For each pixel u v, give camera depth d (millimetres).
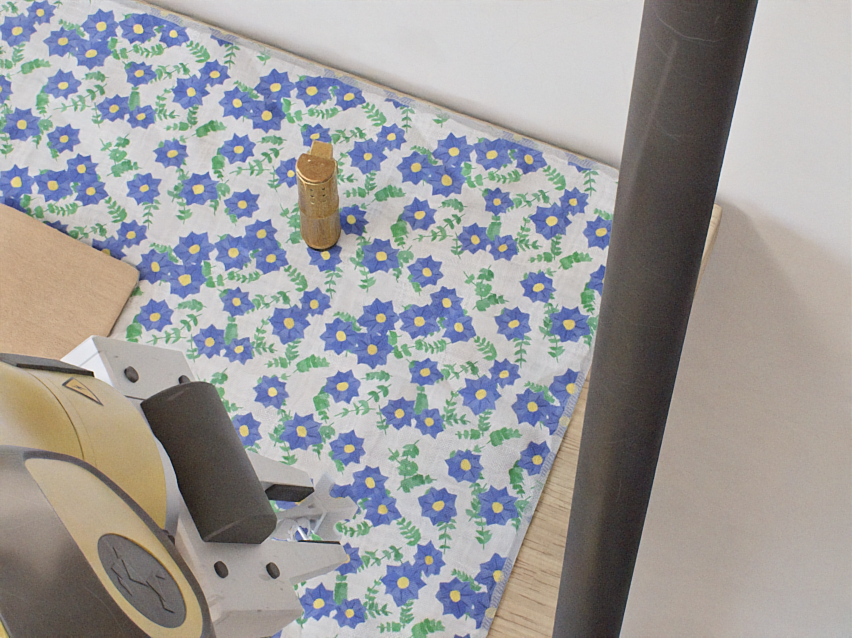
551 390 1062
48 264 1079
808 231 1123
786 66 1019
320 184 1040
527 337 1075
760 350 1240
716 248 1170
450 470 1042
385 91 1140
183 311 1080
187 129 1128
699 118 502
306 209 1062
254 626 780
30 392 692
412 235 1101
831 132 1047
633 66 1065
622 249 562
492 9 1071
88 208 1106
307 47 1163
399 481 1039
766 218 1128
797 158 1075
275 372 1065
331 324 1077
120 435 717
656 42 485
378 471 1042
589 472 677
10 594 588
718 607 1555
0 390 685
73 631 584
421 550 1023
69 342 1065
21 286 1072
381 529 1028
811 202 1101
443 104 1157
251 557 787
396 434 1050
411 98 1139
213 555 765
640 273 565
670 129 507
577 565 739
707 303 1220
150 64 1146
